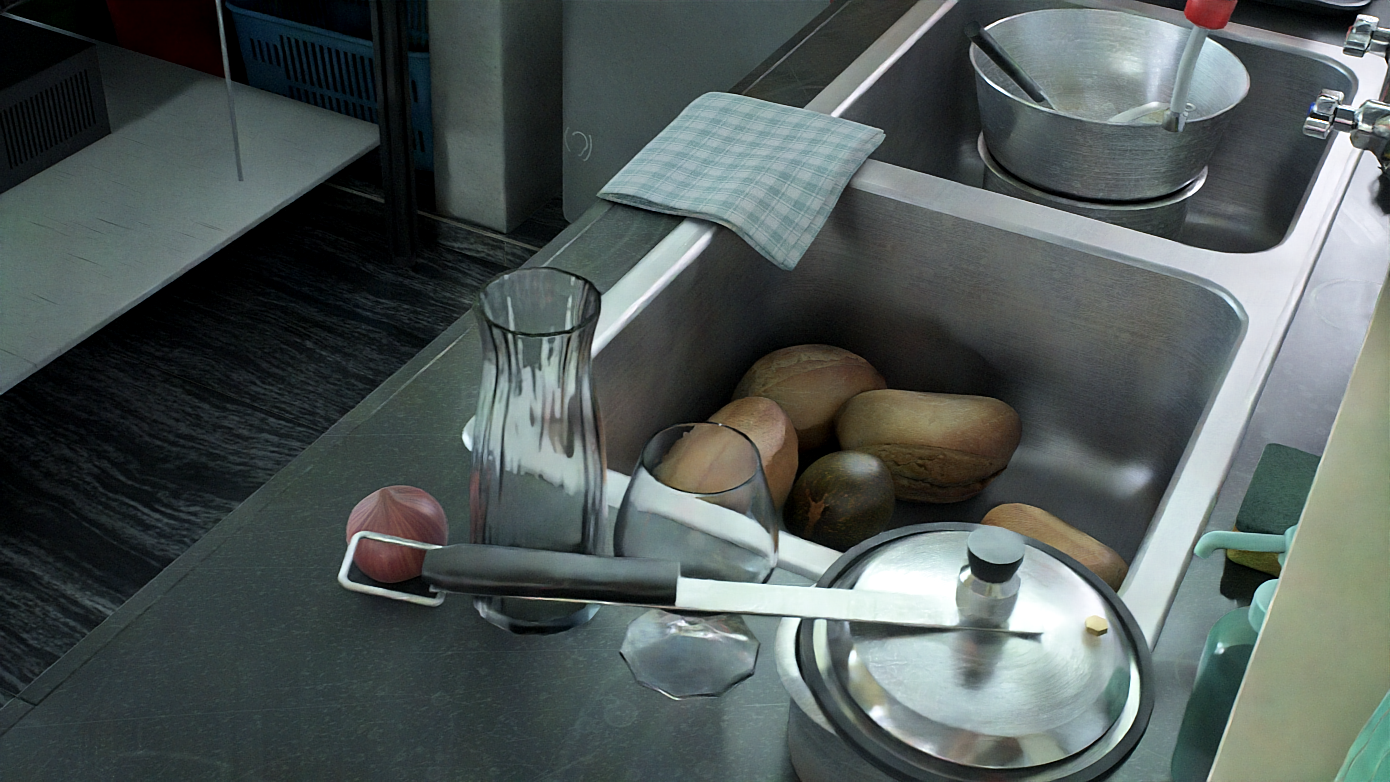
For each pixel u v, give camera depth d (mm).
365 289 2776
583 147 2670
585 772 899
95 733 906
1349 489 463
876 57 1629
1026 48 1716
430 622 985
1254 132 1743
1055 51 1728
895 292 1457
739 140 1471
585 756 908
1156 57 1710
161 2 3055
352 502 1069
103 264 2374
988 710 813
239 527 1045
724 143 1466
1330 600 426
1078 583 890
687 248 1330
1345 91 1653
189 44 3120
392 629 979
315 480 1085
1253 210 1777
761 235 1357
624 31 2524
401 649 967
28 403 2491
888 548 910
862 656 841
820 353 1435
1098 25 1720
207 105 2775
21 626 2121
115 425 2457
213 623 977
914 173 1444
